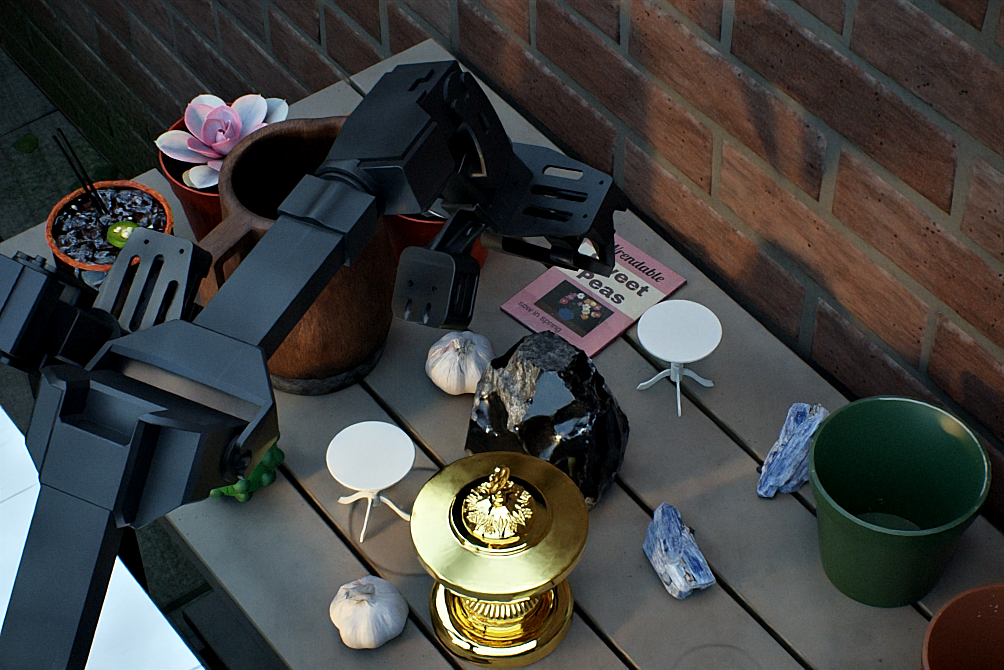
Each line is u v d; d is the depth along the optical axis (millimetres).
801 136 1474
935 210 1392
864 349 1533
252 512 1489
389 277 1522
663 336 1511
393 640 1414
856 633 1414
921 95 1345
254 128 1619
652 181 1674
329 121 1497
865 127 1409
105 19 2587
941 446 1421
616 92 1657
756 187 1556
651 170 1668
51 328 1117
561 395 1436
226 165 1475
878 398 1414
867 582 1402
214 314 1138
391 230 1603
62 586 1036
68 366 1072
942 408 1408
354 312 1500
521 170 1341
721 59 1514
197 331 1121
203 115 1627
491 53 1797
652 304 1614
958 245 1387
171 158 1638
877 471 1455
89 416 1054
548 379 1436
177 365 1104
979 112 1306
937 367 1467
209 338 1117
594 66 1666
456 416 1546
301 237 1181
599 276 1635
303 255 1170
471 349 1535
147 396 1078
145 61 2535
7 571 1412
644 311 1609
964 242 1383
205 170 1601
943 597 1433
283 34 2148
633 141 1675
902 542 1344
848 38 1384
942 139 1349
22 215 2771
